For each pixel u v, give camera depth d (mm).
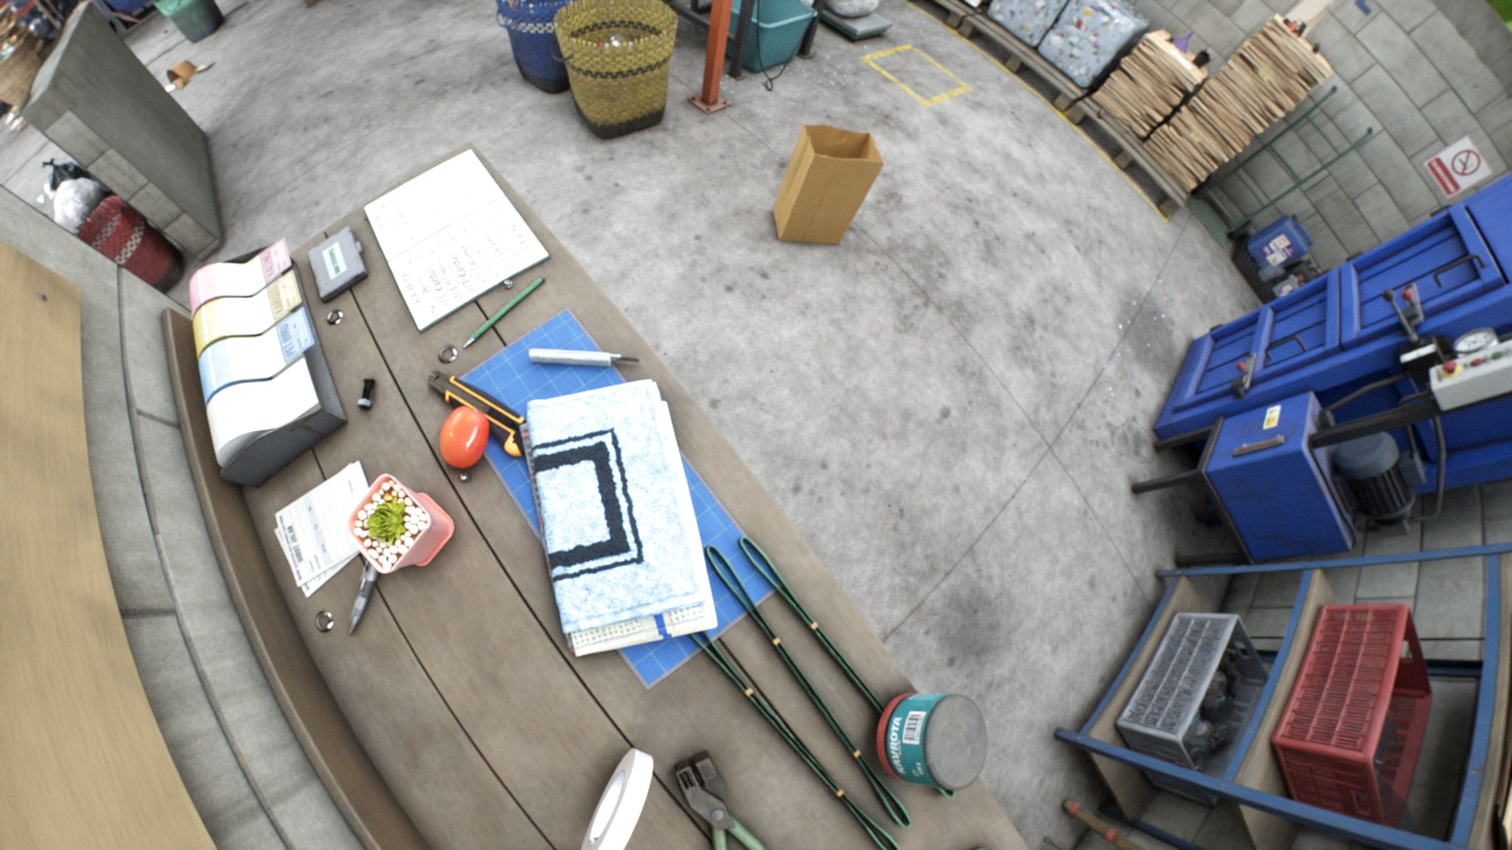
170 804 186
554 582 453
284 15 2349
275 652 391
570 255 589
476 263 577
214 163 1828
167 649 283
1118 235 1763
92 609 213
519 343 550
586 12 1471
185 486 413
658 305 1532
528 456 495
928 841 390
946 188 1755
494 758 421
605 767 422
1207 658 864
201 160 1740
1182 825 757
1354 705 394
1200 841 672
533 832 398
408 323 560
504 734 429
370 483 501
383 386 535
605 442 490
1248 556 967
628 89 1517
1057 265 1664
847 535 1328
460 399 513
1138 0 1587
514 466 508
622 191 1679
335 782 346
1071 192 1827
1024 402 1462
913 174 1768
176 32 2512
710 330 1508
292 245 1626
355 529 411
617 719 437
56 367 263
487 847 391
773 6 1843
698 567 455
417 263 578
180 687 274
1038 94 2105
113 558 275
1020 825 1045
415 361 545
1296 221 1419
